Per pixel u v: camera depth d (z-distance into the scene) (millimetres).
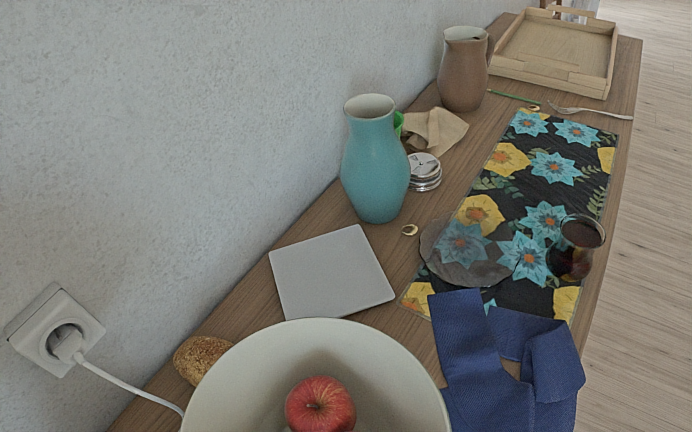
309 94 605
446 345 491
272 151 583
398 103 876
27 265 325
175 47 383
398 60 803
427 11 831
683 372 1189
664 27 3202
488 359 461
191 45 399
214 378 390
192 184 476
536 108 823
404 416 396
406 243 615
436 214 649
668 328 1308
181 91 412
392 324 524
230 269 597
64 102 308
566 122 789
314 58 581
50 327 325
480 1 1092
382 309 541
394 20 730
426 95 909
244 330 540
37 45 270
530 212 628
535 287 534
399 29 759
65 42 288
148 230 442
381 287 554
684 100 2323
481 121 816
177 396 479
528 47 1038
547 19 1150
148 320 486
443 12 903
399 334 513
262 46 486
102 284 409
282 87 548
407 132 796
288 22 506
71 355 326
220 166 506
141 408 470
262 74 506
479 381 452
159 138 411
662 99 2348
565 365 437
